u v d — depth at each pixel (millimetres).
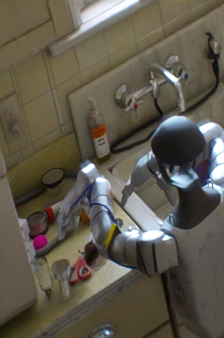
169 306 2815
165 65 3220
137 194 3175
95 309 2652
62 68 3091
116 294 2670
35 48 2656
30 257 2789
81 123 3140
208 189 2423
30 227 2918
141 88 3153
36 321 2622
